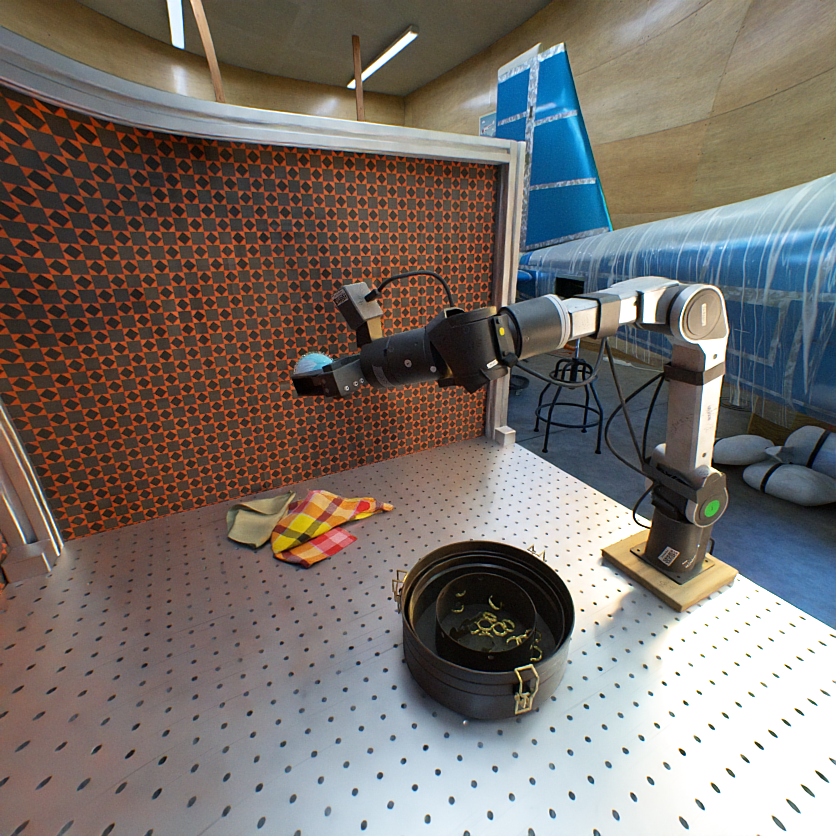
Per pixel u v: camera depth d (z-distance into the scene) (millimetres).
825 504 2363
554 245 2830
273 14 5488
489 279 1020
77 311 675
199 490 851
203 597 648
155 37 6502
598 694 511
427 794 421
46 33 6219
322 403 915
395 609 627
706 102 3937
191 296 741
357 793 428
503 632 585
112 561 720
